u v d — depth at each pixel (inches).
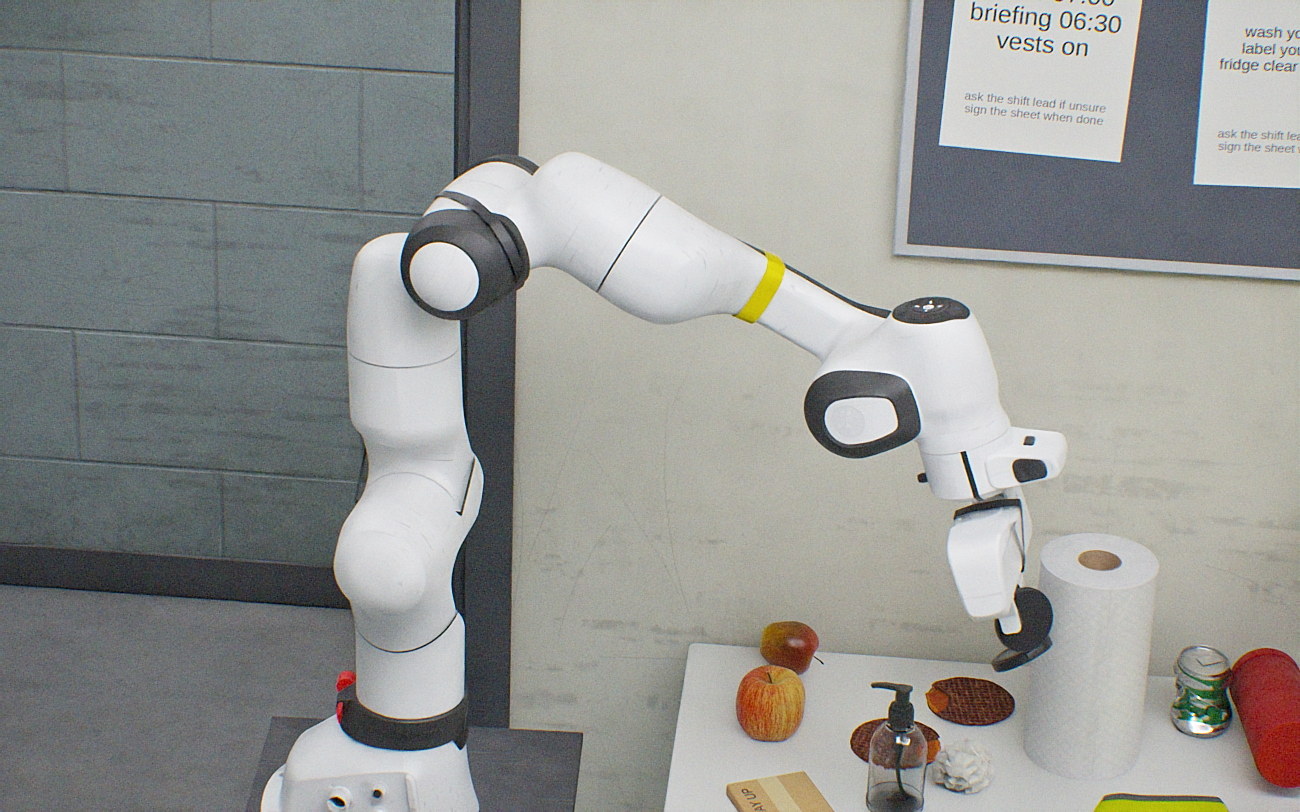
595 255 122.79
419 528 128.76
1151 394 144.33
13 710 198.80
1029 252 141.25
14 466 208.94
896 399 121.71
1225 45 136.62
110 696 200.59
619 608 151.02
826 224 142.26
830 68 139.28
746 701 142.83
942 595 149.34
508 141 141.37
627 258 122.53
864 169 141.06
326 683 202.76
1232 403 144.19
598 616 151.28
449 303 123.08
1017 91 138.21
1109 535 141.84
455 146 144.18
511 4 138.78
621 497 148.62
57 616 208.94
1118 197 139.84
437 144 197.37
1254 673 143.97
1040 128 138.81
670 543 149.39
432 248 122.48
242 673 203.49
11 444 208.30
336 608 210.99
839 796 139.77
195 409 206.17
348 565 128.29
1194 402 144.32
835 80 139.49
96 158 199.60
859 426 122.50
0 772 192.69
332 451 206.60
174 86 197.22
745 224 142.57
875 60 138.97
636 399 146.51
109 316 203.97
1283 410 144.12
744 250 125.49
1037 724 141.81
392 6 193.96
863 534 148.38
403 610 129.12
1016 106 138.49
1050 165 139.49
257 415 205.98
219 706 199.97
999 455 122.28
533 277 144.46
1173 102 137.87
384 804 135.13
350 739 135.16
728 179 141.77
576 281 144.36
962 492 122.79
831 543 148.71
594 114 141.04
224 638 207.19
